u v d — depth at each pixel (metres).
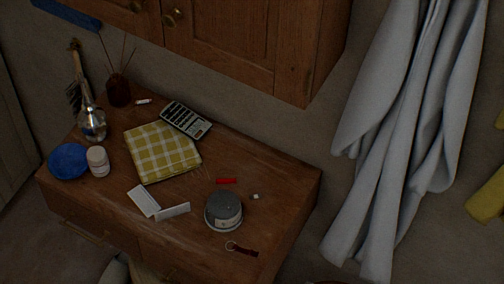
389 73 1.247
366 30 1.332
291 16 1.144
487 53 1.225
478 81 1.285
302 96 1.286
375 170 1.480
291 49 1.204
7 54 2.148
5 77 2.209
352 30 1.351
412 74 1.215
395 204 1.535
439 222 1.679
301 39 1.173
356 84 1.343
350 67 1.432
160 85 1.837
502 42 1.189
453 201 1.591
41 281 2.449
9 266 2.473
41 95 2.240
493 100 1.301
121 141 1.783
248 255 1.623
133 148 1.753
